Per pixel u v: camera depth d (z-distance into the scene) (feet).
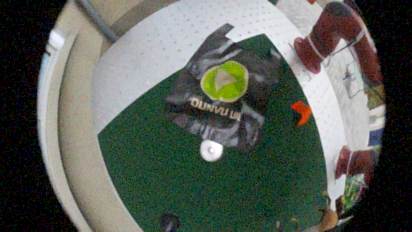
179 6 1.441
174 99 0.944
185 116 1.058
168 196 0.935
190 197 0.936
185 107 0.975
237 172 0.981
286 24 1.351
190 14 1.375
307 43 0.986
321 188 0.824
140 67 1.218
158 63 1.215
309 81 1.152
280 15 1.400
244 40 1.248
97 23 1.571
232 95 1.044
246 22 1.323
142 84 1.172
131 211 0.854
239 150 1.003
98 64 1.309
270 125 1.055
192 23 1.328
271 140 1.027
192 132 1.051
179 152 1.028
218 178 0.975
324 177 0.860
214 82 1.070
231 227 0.839
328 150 0.945
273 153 1.001
